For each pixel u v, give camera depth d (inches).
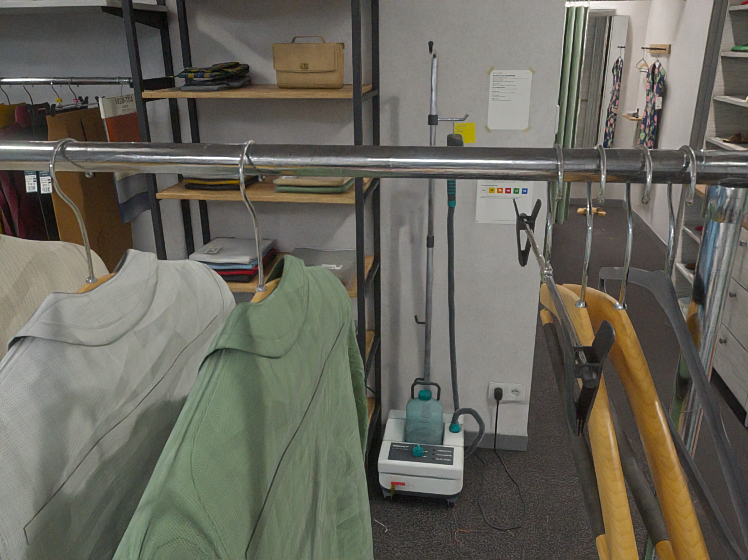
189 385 27.64
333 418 28.29
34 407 18.02
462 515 94.96
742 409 121.25
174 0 91.89
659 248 214.98
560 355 23.87
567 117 216.45
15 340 19.26
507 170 18.10
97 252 92.79
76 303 20.61
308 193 84.30
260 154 19.12
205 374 17.46
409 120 92.84
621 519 13.72
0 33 97.69
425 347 99.91
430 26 87.82
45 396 18.41
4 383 17.73
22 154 20.29
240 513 15.98
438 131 92.77
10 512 16.53
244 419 17.26
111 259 96.20
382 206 98.17
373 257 100.26
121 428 21.89
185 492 14.73
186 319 26.86
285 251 103.45
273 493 18.71
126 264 23.63
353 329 31.84
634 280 21.93
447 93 90.66
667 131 213.48
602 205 270.84
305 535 23.14
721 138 144.60
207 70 81.97
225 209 102.42
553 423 117.50
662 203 215.43
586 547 88.71
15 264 25.77
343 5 88.58
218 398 16.87
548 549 88.44
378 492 100.01
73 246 30.36
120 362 21.82
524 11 85.33
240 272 89.84
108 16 94.19
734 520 93.37
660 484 14.84
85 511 19.96
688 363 16.39
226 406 16.92
